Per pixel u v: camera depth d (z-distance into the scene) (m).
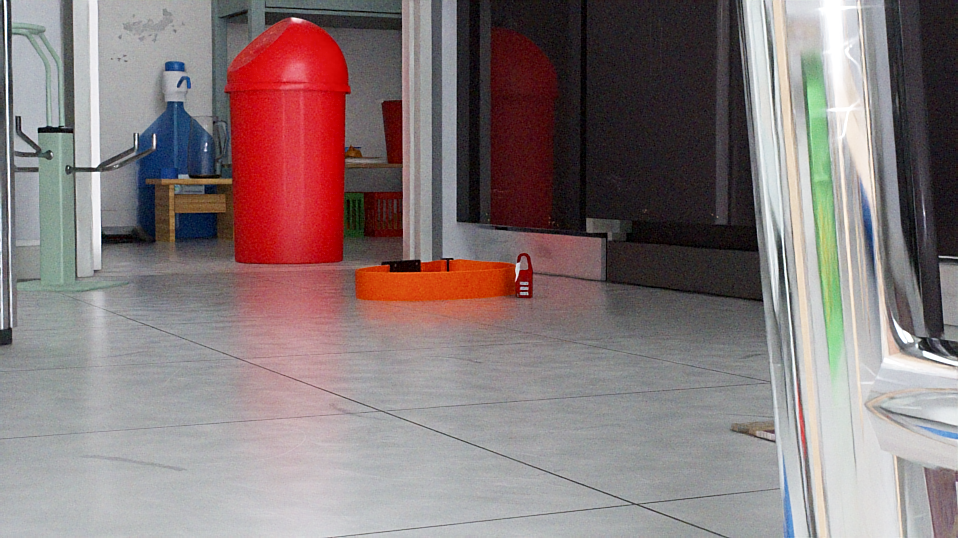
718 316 2.390
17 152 2.887
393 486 1.103
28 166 3.224
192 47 5.389
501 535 0.955
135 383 1.638
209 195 5.011
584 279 3.205
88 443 1.278
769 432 1.296
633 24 2.921
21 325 2.254
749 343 2.016
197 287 2.989
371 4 5.159
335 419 1.401
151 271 3.465
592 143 3.071
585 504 1.043
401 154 5.398
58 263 2.970
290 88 3.672
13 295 2.016
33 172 3.229
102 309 2.514
